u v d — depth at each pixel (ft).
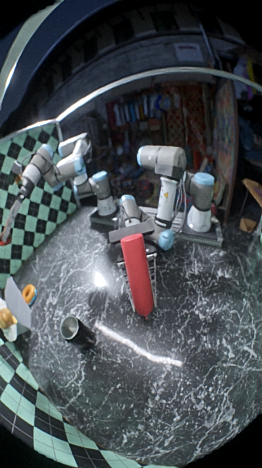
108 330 1.113
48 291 1.553
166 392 0.579
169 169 1.024
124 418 0.444
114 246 2.027
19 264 2.018
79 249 2.130
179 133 9.209
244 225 3.635
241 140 6.275
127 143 11.369
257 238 1.375
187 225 1.813
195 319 0.997
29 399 0.301
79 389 0.656
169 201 1.164
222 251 1.475
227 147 4.315
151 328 1.059
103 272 1.687
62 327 0.856
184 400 0.469
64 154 1.740
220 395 0.345
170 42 3.917
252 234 1.477
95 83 9.275
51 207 2.689
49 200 2.606
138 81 6.895
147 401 0.551
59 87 10.406
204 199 1.447
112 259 1.833
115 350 0.953
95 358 0.904
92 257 1.934
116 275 1.616
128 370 0.797
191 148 9.139
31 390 0.428
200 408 0.345
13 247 1.875
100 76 8.584
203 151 8.940
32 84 9.152
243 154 6.774
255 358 0.374
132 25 3.350
